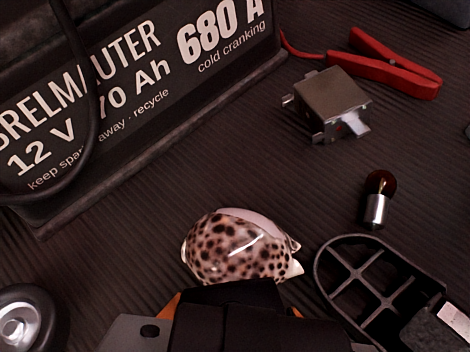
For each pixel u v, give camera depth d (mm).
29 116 274
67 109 290
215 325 107
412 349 235
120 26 278
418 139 346
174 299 222
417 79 357
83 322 308
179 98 354
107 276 325
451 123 349
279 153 360
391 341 270
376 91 379
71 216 350
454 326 252
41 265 339
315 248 310
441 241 299
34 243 351
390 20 425
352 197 328
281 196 338
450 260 291
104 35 275
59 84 275
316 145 359
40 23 240
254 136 374
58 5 233
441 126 349
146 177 369
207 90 371
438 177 325
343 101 342
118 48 287
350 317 281
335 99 344
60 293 323
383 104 371
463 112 353
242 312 112
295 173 347
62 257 340
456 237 299
